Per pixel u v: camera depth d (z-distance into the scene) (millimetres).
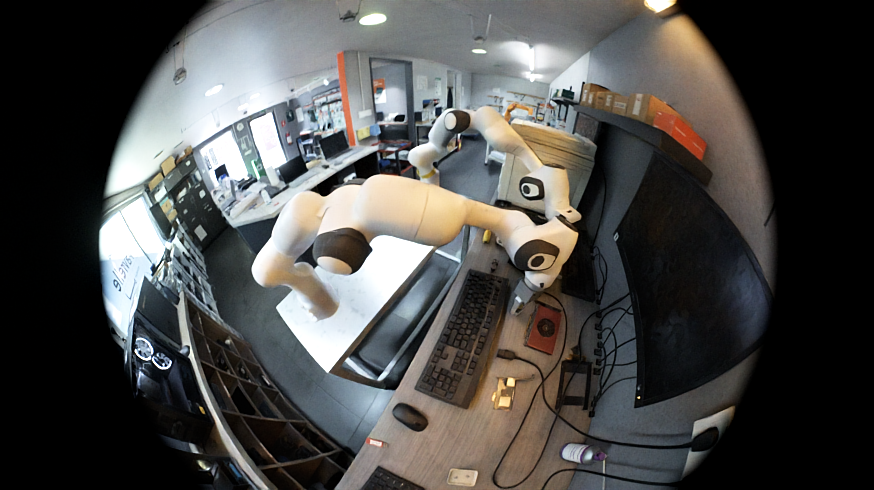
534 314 579
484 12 619
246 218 1134
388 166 2495
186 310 439
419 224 296
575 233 366
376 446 305
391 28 905
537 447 284
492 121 580
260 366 997
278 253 421
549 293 636
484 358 472
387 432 338
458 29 1004
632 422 159
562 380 401
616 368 334
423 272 1894
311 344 583
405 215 287
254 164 3595
